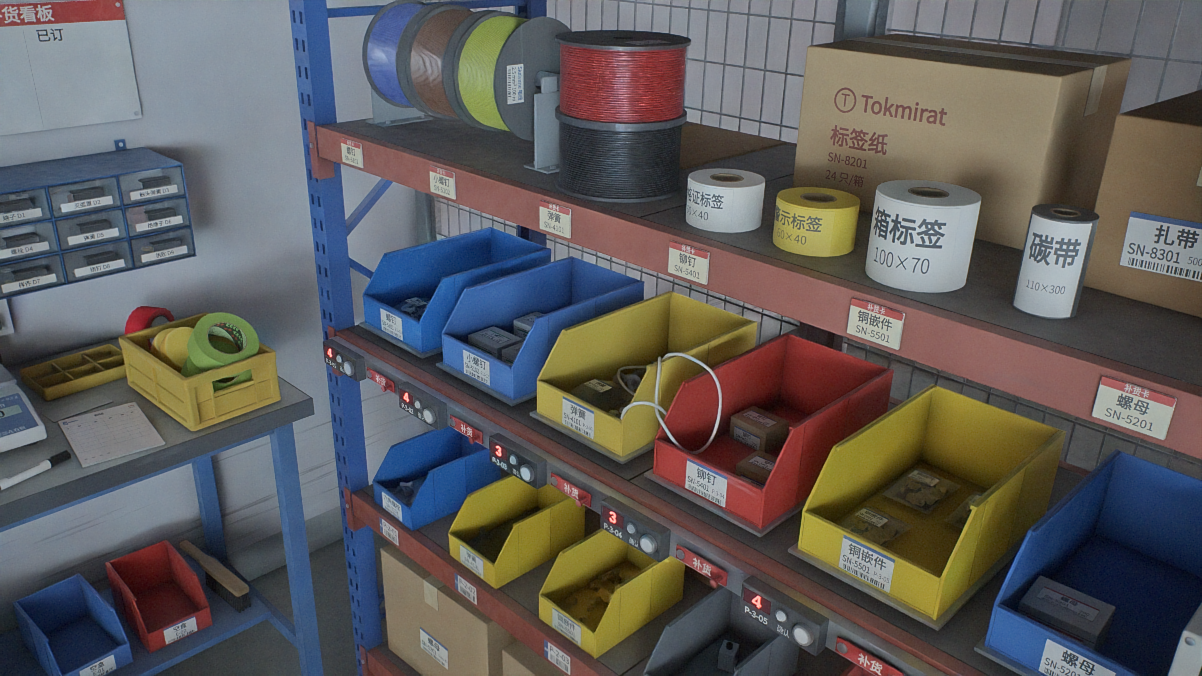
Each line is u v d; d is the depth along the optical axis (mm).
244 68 2373
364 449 2195
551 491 2091
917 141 1315
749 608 1320
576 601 1822
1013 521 1326
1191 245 1042
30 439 1859
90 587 2307
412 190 2837
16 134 2066
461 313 1850
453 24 1642
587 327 1710
